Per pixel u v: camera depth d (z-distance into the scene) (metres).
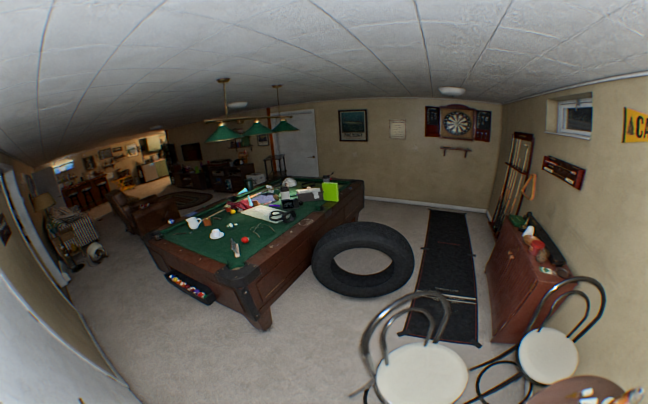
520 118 1.996
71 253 2.362
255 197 2.675
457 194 3.641
